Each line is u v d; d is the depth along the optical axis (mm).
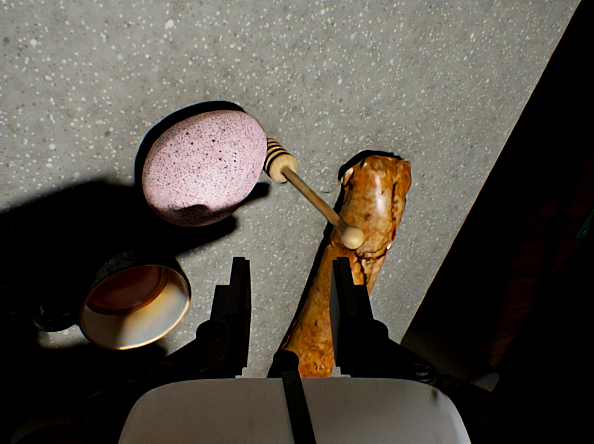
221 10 286
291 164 337
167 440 140
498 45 412
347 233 278
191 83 300
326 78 346
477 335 3088
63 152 285
